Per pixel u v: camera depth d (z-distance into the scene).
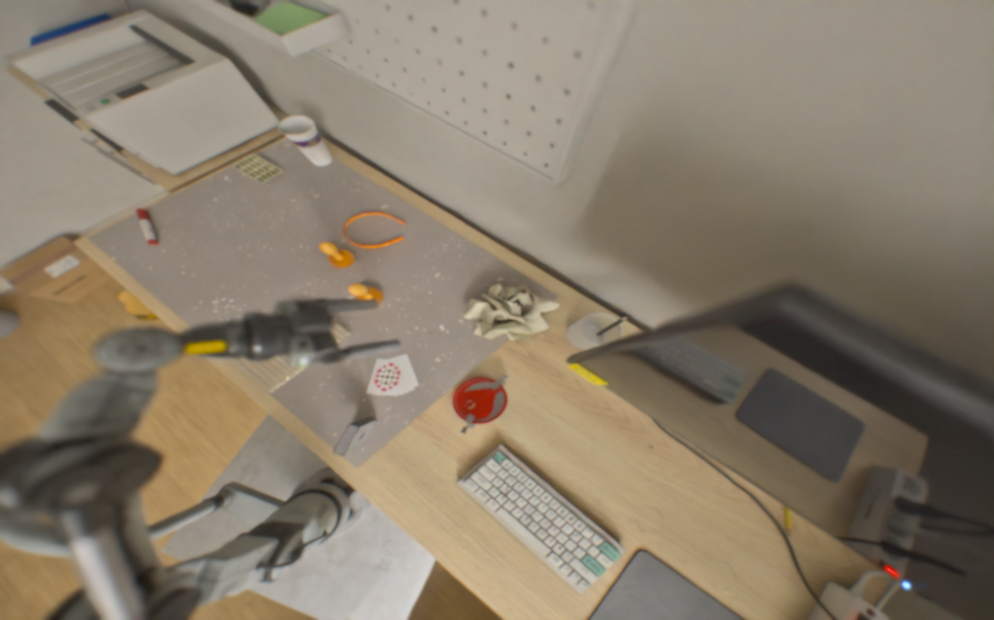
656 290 0.560
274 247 0.722
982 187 0.215
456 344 0.650
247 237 0.730
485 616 1.039
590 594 0.506
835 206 0.278
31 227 1.308
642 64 0.274
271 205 0.765
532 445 0.586
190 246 0.716
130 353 0.203
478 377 0.614
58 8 0.964
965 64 0.178
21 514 0.176
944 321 0.305
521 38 0.296
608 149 0.369
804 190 0.282
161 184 0.818
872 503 0.227
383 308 0.674
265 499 0.536
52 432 0.181
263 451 0.634
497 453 0.558
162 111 0.709
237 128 0.835
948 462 0.146
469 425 0.567
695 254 0.428
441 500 0.548
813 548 0.538
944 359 0.120
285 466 0.626
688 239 0.413
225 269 0.698
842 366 0.136
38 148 1.154
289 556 0.403
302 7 0.428
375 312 0.671
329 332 0.295
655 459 0.583
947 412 0.123
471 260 0.725
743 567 0.526
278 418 0.590
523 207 0.592
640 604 0.500
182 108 0.728
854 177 0.252
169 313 0.660
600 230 0.510
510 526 0.528
